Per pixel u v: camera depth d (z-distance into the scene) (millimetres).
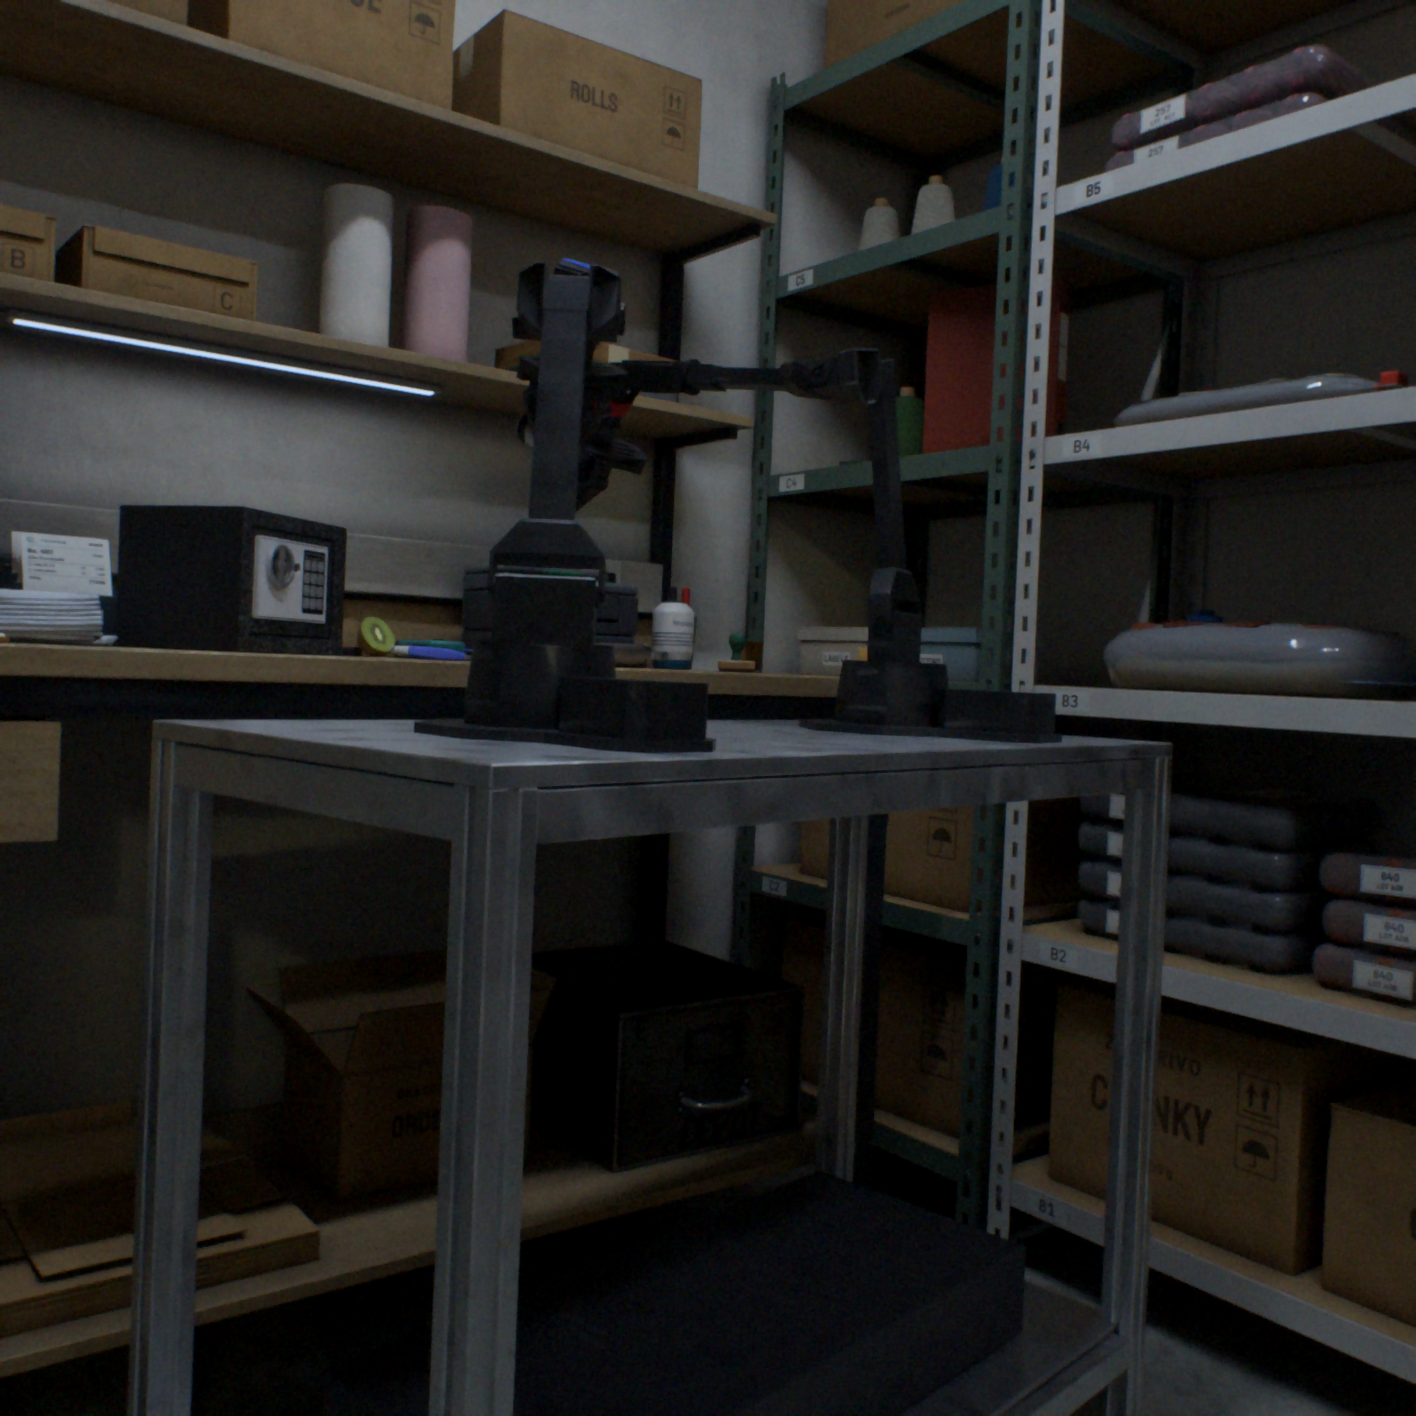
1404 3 2063
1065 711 1995
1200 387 2328
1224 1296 1767
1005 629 2099
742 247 2582
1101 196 1968
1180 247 2253
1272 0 2130
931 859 2262
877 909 2000
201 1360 1692
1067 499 2542
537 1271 1978
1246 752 2248
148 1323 1146
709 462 2552
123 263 1703
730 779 1016
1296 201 2019
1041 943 2018
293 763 1006
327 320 1930
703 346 2533
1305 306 2185
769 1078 1988
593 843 2421
